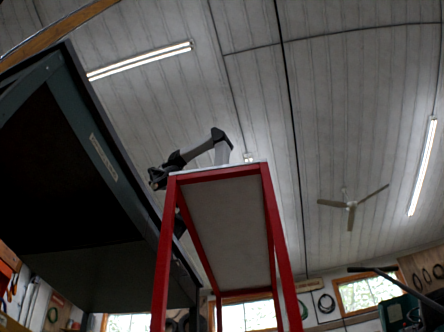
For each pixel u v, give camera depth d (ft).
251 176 3.108
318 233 19.131
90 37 10.391
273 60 11.491
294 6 10.129
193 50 11.086
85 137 2.284
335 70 11.864
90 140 2.355
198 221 3.544
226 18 10.336
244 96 12.493
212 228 3.642
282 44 10.930
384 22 10.431
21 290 18.675
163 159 14.499
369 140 14.321
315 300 20.714
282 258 2.123
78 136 2.183
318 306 20.181
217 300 4.666
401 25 10.352
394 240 20.477
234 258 4.105
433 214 18.827
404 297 11.523
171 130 13.505
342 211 17.766
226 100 12.583
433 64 11.551
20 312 17.627
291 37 10.930
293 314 1.784
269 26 10.601
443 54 11.182
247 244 3.896
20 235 3.415
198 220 3.532
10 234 3.229
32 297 19.664
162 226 2.539
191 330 3.840
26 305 18.814
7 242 3.136
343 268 22.059
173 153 4.644
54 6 9.396
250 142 14.140
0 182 3.054
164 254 2.308
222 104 12.765
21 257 3.248
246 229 3.683
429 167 15.759
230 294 4.722
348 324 18.520
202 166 14.972
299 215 17.802
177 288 3.704
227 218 3.529
